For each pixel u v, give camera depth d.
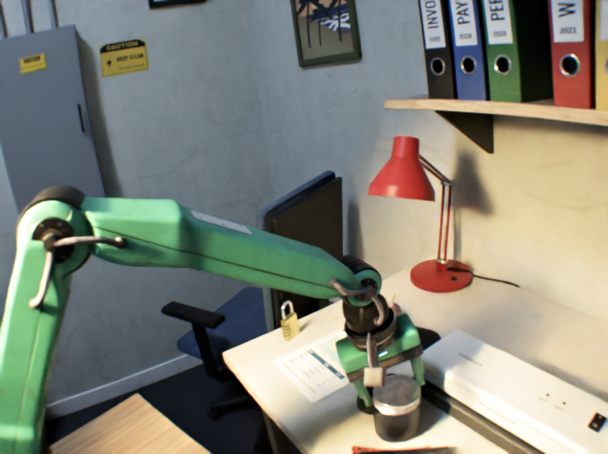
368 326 0.498
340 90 1.334
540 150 0.793
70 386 1.645
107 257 0.344
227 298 2.000
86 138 1.394
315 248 0.487
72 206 0.327
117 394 1.770
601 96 0.447
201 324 1.142
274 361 0.817
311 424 0.645
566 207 0.772
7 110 1.203
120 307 1.716
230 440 1.486
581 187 0.727
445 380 0.612
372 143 1.281
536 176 0.821
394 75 1.107
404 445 0.570
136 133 1.593
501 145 0.881
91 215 0.330
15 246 1.411
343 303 0.529
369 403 0.585
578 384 0.593
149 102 1.590
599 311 0.746
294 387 0.741
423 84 1.028
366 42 1.155
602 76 0.437
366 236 1.452
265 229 1.026
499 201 0.933
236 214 1.925
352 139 1.361
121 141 1.567
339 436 0.611
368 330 0.502
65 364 1.616
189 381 1.863
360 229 1.471
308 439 0.613
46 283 0.314
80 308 1.615
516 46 0.538
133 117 1.570
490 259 1.004
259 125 1.882
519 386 0.535
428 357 0.648
